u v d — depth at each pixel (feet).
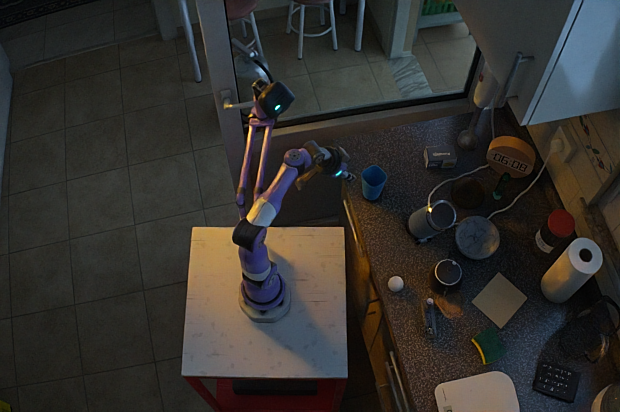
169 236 9.027
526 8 3.595
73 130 9.976
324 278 5.783
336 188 8.196
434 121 6.395
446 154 6.021
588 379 5.053
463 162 6.153
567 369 5.048
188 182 9.469
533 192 5.987
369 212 5.880
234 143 6.653
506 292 5.463
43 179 9.513
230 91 5.874
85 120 10.073
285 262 5.861
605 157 4.818
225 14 5.090
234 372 5.348
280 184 4.474
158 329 8.339
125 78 10.506
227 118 6.238
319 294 5.707
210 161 9.651
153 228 9.090
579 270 4.782
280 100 4.933
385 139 6.281
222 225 9.116
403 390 5.416
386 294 5.485
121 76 10.532
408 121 6.991
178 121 10.030
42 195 9.368
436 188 5.988
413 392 5.053
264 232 4.358
